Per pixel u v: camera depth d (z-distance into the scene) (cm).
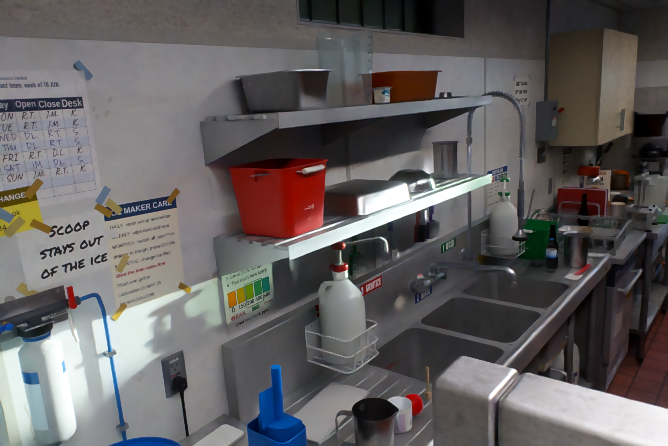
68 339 122.5
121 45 125.7
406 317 231.2
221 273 153.0
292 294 180.7
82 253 123.1
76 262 122.2
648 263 346.3
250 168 138.9
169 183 139.3
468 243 266.0
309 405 168.4
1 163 108.3
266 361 166.7
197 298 149.9
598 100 342.0
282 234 140.2
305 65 174.9
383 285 215.1
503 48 297.4
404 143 226.6
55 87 114.9
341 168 194.8
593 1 421.2
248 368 160.9
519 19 311.2
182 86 139.6
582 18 406.9
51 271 118.0
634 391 330.5
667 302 433.2
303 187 140.8
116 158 127.4
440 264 232.0
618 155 458.1
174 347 145.5
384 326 218.7
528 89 332.7
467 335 210.6
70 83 117.1
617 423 16.4
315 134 182.0
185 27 138.6
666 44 475.6
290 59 169.3
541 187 370.3
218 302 155.9
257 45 157.7
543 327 209.7
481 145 287.0
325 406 167.0
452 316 251.4
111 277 129.3
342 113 144.1
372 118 169.7
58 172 117.2
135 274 134.1
